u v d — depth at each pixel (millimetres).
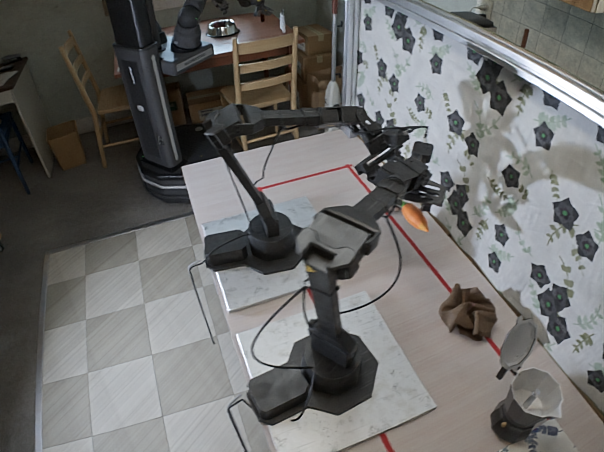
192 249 2275
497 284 1084
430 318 1037
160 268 2176
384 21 1259
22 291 2059
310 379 868
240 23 2897
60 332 1874
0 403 1584
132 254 2255
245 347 979
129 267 2184
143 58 1933
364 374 910
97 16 2771
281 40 2257
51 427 1523
